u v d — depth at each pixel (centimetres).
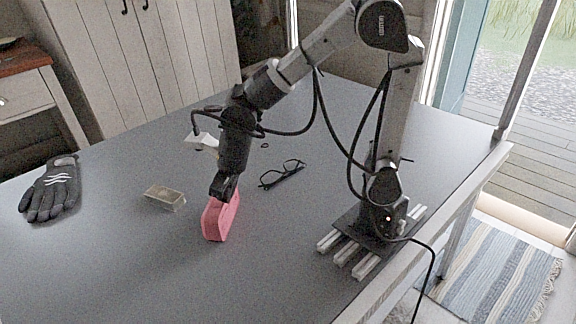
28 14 149.8
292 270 66.1
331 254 68.7
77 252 72.3
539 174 194.5
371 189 59.8
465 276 144.2
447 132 101.5
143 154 100.3
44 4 122.6
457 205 78.1
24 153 175.6
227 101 54.4
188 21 163.6
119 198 85.3
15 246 74.4
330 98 122.6
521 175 193.9
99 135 163.5
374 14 42.0
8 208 84.4
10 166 178.0
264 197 83.0
